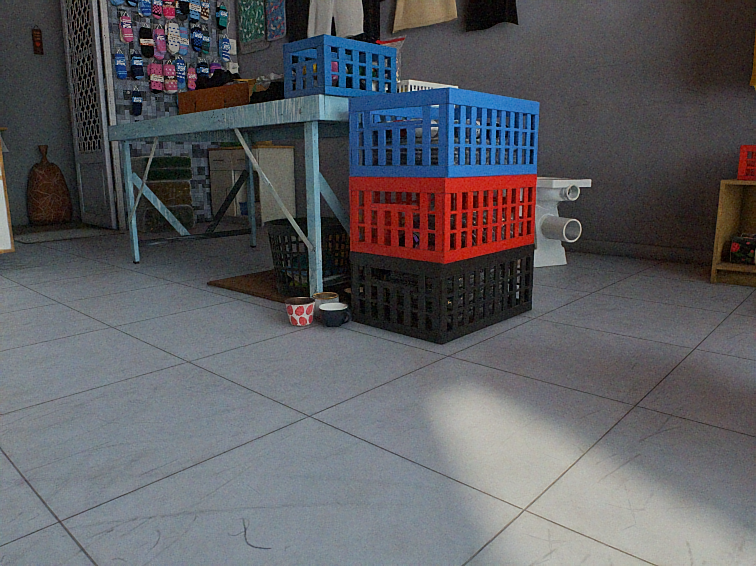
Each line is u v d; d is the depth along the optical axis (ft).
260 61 14.616
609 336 5.014
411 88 6.395
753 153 7.295
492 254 5.235
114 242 11.538
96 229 13.787
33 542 2.305
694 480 2.719
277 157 13.923
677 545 2.253
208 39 14.375
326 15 12.264
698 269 8.036
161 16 13.546
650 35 8.310
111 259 9.438
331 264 6.322
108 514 2.508
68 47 14.215
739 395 3.699
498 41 10.014
